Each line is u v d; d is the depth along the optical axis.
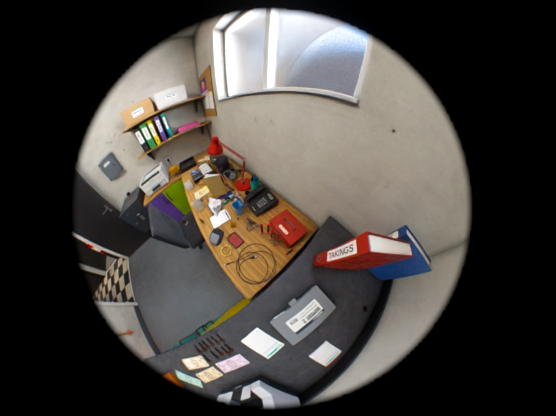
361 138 0.236
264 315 0.279
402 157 0.149
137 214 0.698
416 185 0.139
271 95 0.344
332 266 0.347
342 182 0.406
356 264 0.259
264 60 0.230
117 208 0.526
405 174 0.164
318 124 0.322
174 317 0.550
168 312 0.561
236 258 0.561
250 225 0.631
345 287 0.333
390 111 0.101
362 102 0.149
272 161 0.688
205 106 0.801
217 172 1.024
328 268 0.395
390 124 0.127
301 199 0.703
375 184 0.283
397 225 0.254
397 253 0.139
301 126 0.381
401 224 0.235
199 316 0.674
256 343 0.195
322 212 0.617
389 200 0.257
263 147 0.660
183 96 0.484
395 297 0.172
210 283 0.964
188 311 0.674
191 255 1.130
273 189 0.899
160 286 0.746
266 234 0.662
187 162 1.196
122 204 0.598
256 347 0.183
